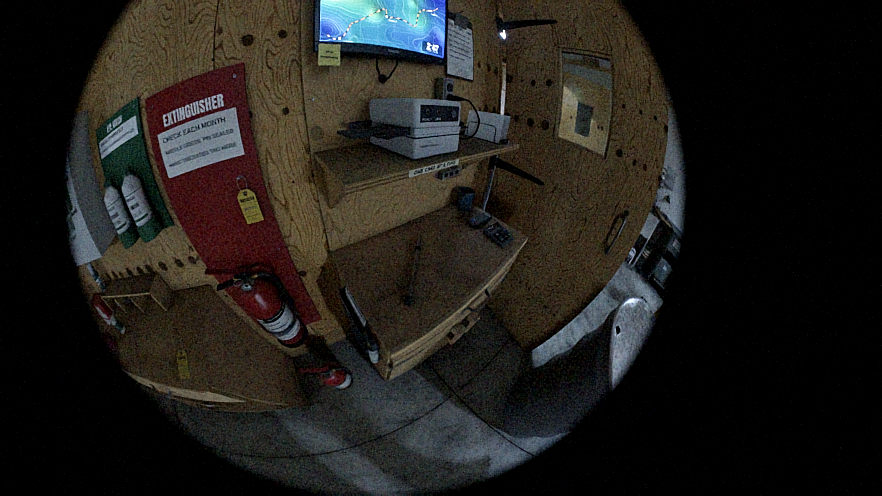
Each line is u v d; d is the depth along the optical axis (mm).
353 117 493
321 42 317
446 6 375
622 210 280
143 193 223
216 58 261
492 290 681
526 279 823
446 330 523
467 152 443
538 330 658
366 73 455
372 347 370
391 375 576
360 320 507
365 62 440
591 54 254
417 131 349
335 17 297
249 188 423
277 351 716
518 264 891
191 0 124
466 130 658
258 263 511
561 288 574
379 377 784
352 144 525
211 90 282
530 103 675
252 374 365
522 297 837
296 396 522
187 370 145
